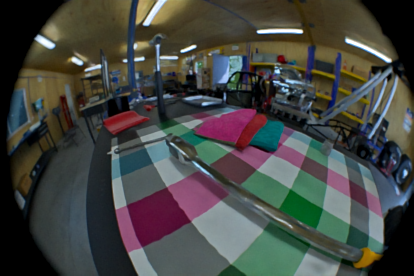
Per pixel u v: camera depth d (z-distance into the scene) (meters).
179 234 0.098
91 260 0.271
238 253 0.080
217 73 4.211
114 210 0.106
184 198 0.139
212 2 1.121
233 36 2.903
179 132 0.301
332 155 0.217
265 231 0.099
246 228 0.104
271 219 0.095
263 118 0.283
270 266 0.063
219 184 0.138
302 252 0.066
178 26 2.096
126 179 0.155
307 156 0.218
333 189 0.128
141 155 0.212
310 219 0.098
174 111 0.476
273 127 0.284
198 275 0.060
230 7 1.261
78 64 2.059
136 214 0.109
